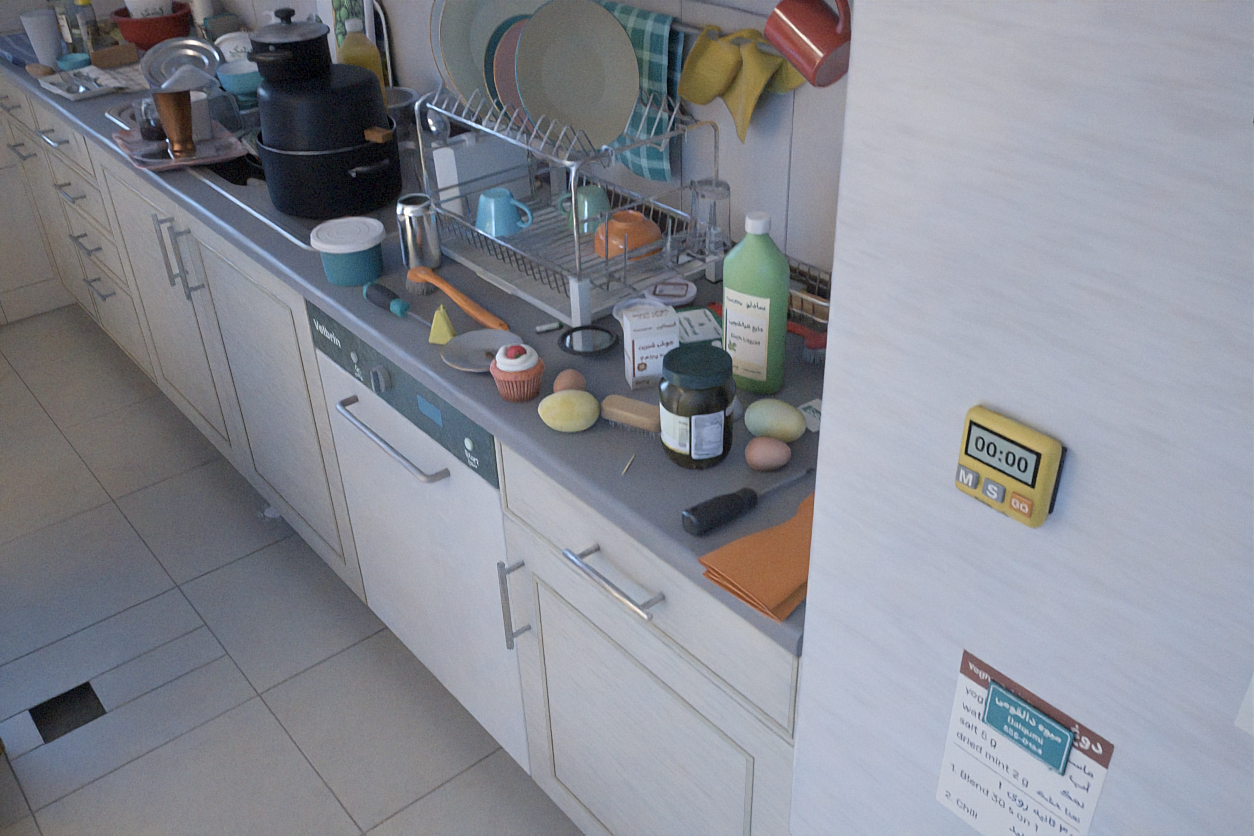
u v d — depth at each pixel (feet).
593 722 5.507
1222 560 2.143
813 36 4.342
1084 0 1.948
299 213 6.956
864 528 2.916
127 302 10.079
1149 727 2.430
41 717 7.740
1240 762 2.281
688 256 6.192
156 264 8.786
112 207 9.178
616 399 4.852
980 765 2.904
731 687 4.345
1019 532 2.511
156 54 9.100
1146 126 1.945
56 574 8.727
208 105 8.203
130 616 8.295
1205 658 2.254
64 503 9.514
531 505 5.142
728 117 5.933
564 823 6.660
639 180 6.727
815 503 3.041
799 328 5.323
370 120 6.845
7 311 12.323
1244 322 1.939
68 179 10.091
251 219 6.987
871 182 2.469
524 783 6.915
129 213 8.851
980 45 2.137
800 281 5.914
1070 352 2.234
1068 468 2.342
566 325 5.684
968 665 2.800
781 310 4.840
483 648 6.312
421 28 8.041
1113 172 2.024
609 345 5.304
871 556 2.936
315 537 8.146
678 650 4.575
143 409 10.772
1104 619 2.416
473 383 5.221
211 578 8.636
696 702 4.619
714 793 4.793
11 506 9.498
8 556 8.931
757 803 4.536
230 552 8.898
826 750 3.437
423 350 5.503
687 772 4.917
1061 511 2.398
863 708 3.210
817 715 3.405
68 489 9.685
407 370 5.515
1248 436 2.010
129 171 8.390
